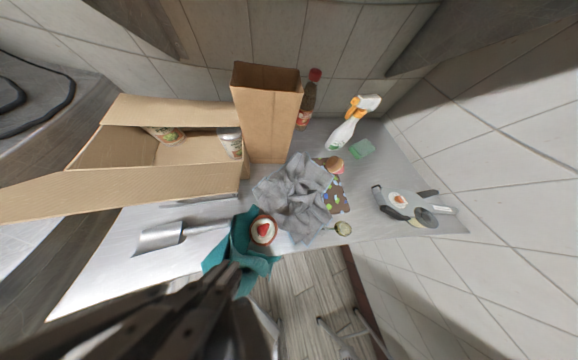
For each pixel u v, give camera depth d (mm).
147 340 59
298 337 896
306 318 936
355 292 1027
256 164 453
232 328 68
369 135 602
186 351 52
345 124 426
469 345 526
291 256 1085
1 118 319
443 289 545
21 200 201
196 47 371
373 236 387
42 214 181
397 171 518
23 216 180
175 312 69
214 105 385
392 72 475
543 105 374
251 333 64
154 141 422
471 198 453
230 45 372
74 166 268
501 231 422
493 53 427
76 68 413
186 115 352
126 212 342
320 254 1119
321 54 415
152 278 292
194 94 476
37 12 342
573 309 383
